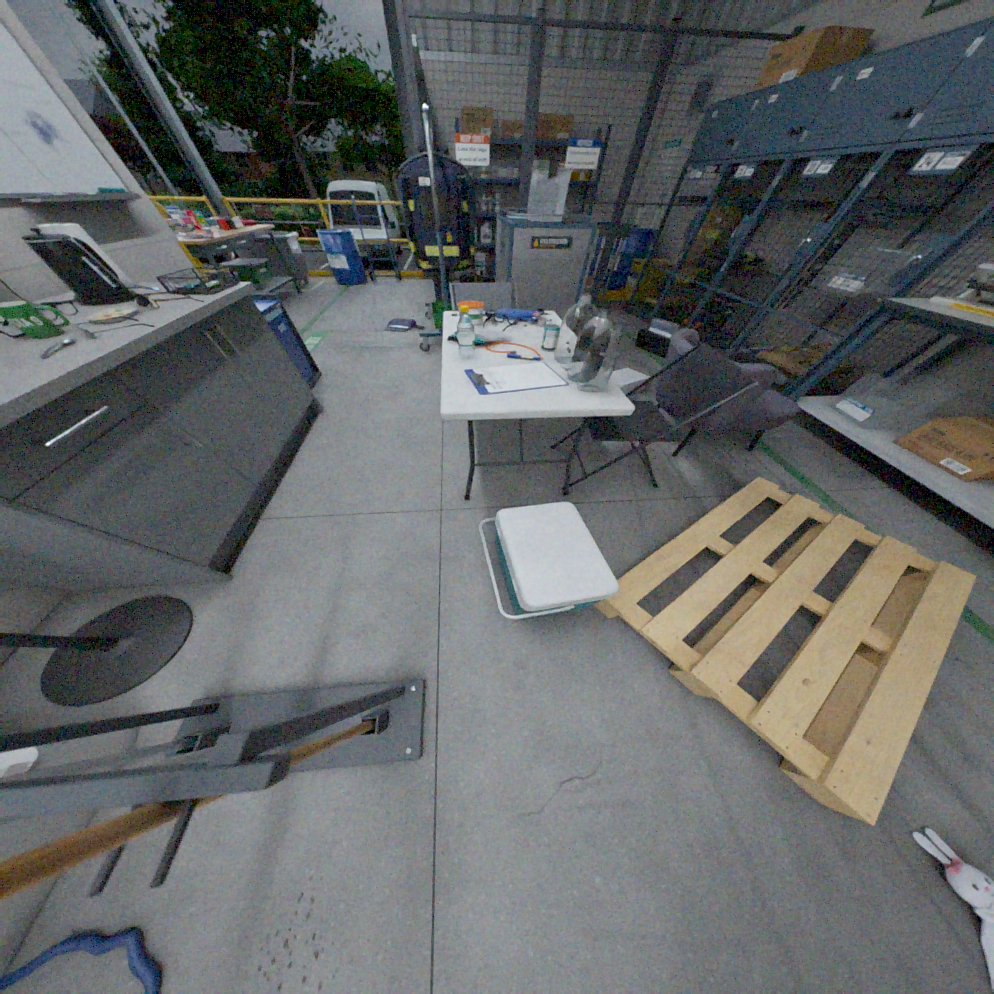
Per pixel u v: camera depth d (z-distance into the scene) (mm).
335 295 4312
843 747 780
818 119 1763
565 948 637
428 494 1566
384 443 1868
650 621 1000
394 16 3133
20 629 1032
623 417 1395
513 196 4360
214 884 687
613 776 825
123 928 644
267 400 1515
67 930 641
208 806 772
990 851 742
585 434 1975
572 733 889
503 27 3270
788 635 1097
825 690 869
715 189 2472
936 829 766
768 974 620
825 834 757
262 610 1127
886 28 1864
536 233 2082
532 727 897
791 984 612
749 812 782
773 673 1009
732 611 1136
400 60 3362
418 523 1430
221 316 1263
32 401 662
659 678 993
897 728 809
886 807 792
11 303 837
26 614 1048
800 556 1189
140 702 922
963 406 1687
